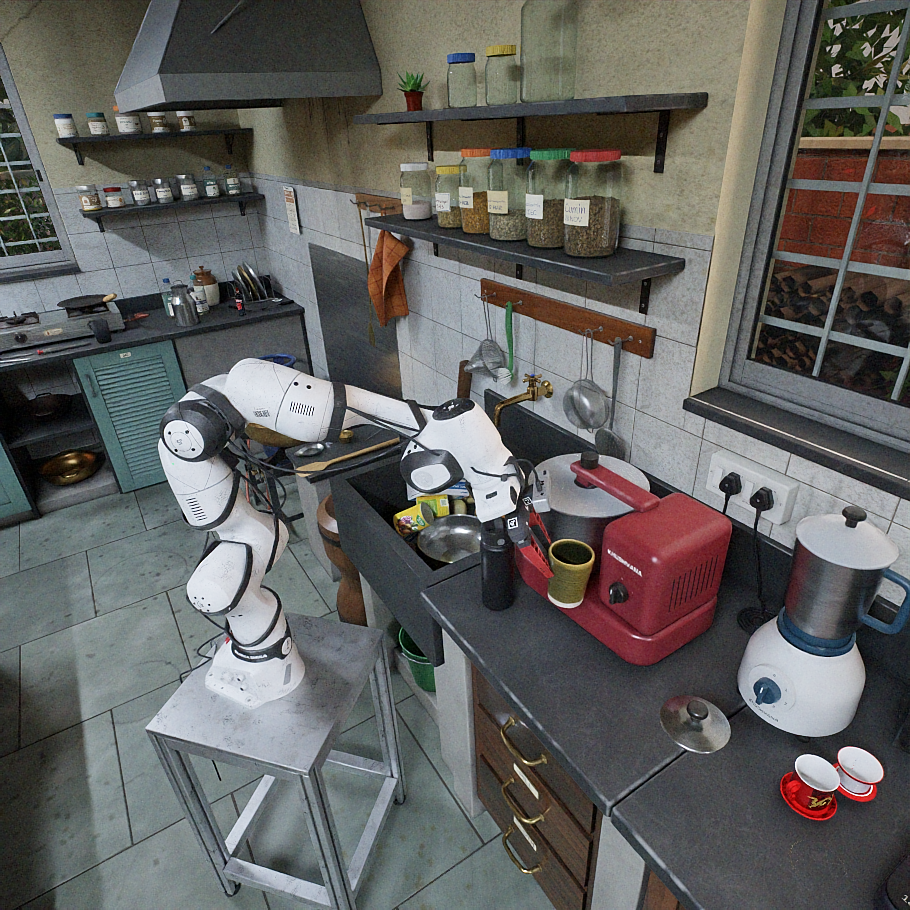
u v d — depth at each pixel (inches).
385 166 88.68
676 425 56.80
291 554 114.40
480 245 60.02
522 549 40.98
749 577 53.87
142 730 82.16
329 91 79.36
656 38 46.94
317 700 52.27
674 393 55.85
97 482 135.89
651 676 46.41
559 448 71.93
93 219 132.24
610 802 38.17
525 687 46.06
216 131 129.27
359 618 93.03
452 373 90.21
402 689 86.08
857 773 38.25
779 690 39.94
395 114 65.92
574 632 50.69
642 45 48.12
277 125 120.20
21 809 73.28
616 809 37.74
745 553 53.45
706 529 43.89
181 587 107.61
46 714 85.15
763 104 44.98
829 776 36.83
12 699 87.79
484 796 64.85
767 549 51.36
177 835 69.72
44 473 136.23
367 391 42.58
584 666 47.54
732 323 53.17
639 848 36.34
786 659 40.04
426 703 81.35
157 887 65.01
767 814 37.04
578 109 44.53
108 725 83.15
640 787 38.94
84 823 71.41
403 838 68.25
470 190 62.51
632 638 45.45
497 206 58.85
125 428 130.91
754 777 39.11
